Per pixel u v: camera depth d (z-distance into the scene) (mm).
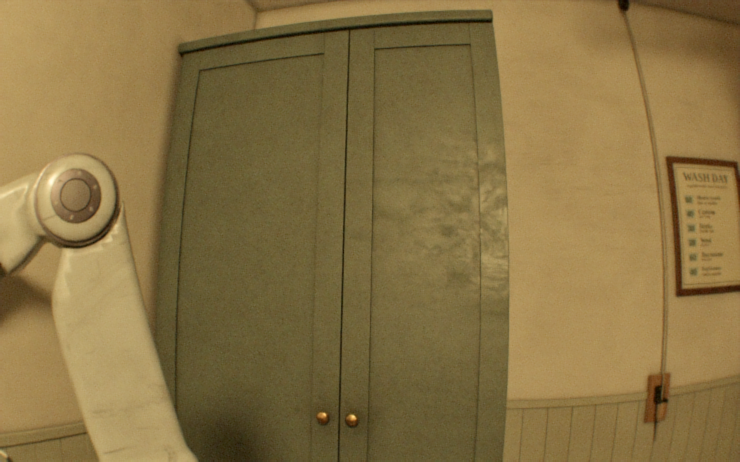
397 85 1294
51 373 926
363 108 1296
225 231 1336
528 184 1713
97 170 317
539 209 1692
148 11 1274
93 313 312
